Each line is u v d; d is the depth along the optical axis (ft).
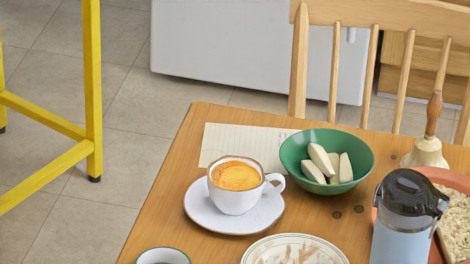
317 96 11.988
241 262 6.671
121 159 11.417
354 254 6.840
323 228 6.995
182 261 6.353
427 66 11.806
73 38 12.919
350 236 6.953
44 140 11.586
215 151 7.486
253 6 11.593
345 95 11.913
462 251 6.693
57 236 10.582
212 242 6.867
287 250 6.806
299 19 8.094
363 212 7.115
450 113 12.179
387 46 11.780
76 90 12.215
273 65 11.902
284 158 7.221
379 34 12.514
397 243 6.021
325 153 7.300
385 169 7.425
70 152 10.743
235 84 12.119
